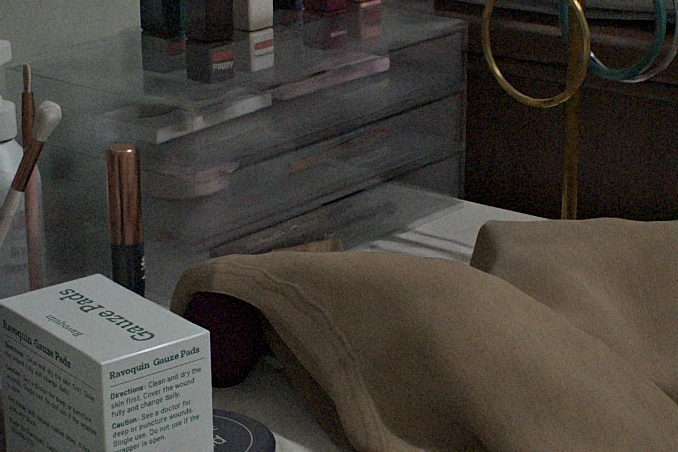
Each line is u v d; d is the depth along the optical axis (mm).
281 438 784
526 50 1075
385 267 777
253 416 805
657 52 919
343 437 779
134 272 835
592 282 817
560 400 727
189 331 614
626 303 814
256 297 805
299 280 796
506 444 724
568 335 756
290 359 829
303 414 807
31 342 627
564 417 723
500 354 738
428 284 762
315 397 809
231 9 903
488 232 894
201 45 901
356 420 761
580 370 742
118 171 818
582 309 790
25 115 849
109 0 1084
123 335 611
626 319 808
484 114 1121
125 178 819
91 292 650
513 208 1127
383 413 760
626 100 1056
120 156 815
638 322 809
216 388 834
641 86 1040
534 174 1110
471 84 1121
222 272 818
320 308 786
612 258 824
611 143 1070
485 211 1077
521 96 906
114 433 600
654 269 821
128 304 639
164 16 914
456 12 1104
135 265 835
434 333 749
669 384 781
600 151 1077
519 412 728
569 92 882
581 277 815
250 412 809
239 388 834
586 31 866
